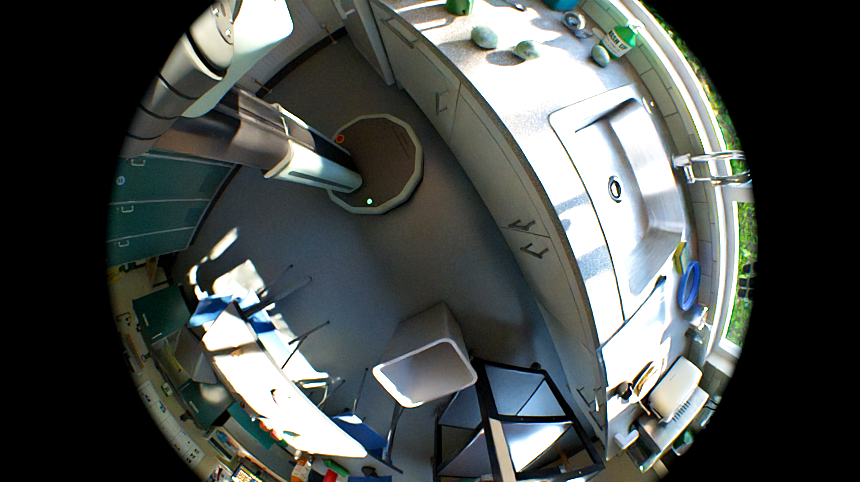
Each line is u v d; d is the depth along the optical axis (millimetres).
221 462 649
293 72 1144
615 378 429
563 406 862
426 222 1294
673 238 407
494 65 339
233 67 105
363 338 1406
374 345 1411
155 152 370
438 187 1265
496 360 1410
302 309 1394
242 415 765
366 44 775
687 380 300
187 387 861
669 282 391
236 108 242
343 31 1040
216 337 661
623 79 314
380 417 1524
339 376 1467
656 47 157
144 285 906
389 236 1309
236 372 681
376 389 1471
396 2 308
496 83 346
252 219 1314
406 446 1589
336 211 1296
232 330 645
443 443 1568
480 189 1032
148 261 976
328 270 1347
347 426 1023
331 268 1345
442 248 1312
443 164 1246
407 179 1024
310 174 583
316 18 767
